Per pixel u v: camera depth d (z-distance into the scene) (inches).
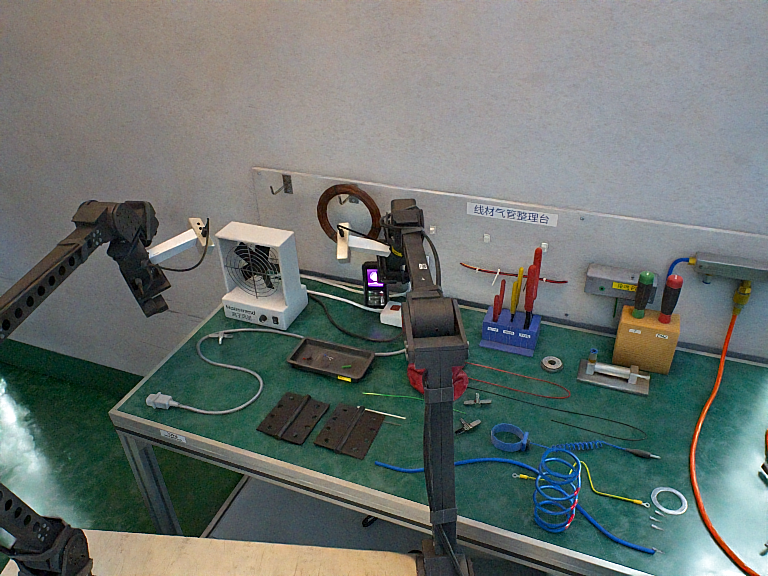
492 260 56.97
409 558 44.88
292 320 59.03
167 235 72.05
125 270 46.34
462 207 55.20
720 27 41.32
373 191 57.78
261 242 54.69
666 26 42.44
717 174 46.28
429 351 33.26
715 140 45.09
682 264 50.48
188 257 72.72
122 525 76.00
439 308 35.93
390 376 52.43
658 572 37.19
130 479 81.81
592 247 52.61
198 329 58.84
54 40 62.89
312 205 61.29
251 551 45.78
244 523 66.52
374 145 55.70
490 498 41.96
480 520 40.57
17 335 96.89
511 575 43.53
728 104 43.56
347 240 53.28
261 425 47.96
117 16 58.54
